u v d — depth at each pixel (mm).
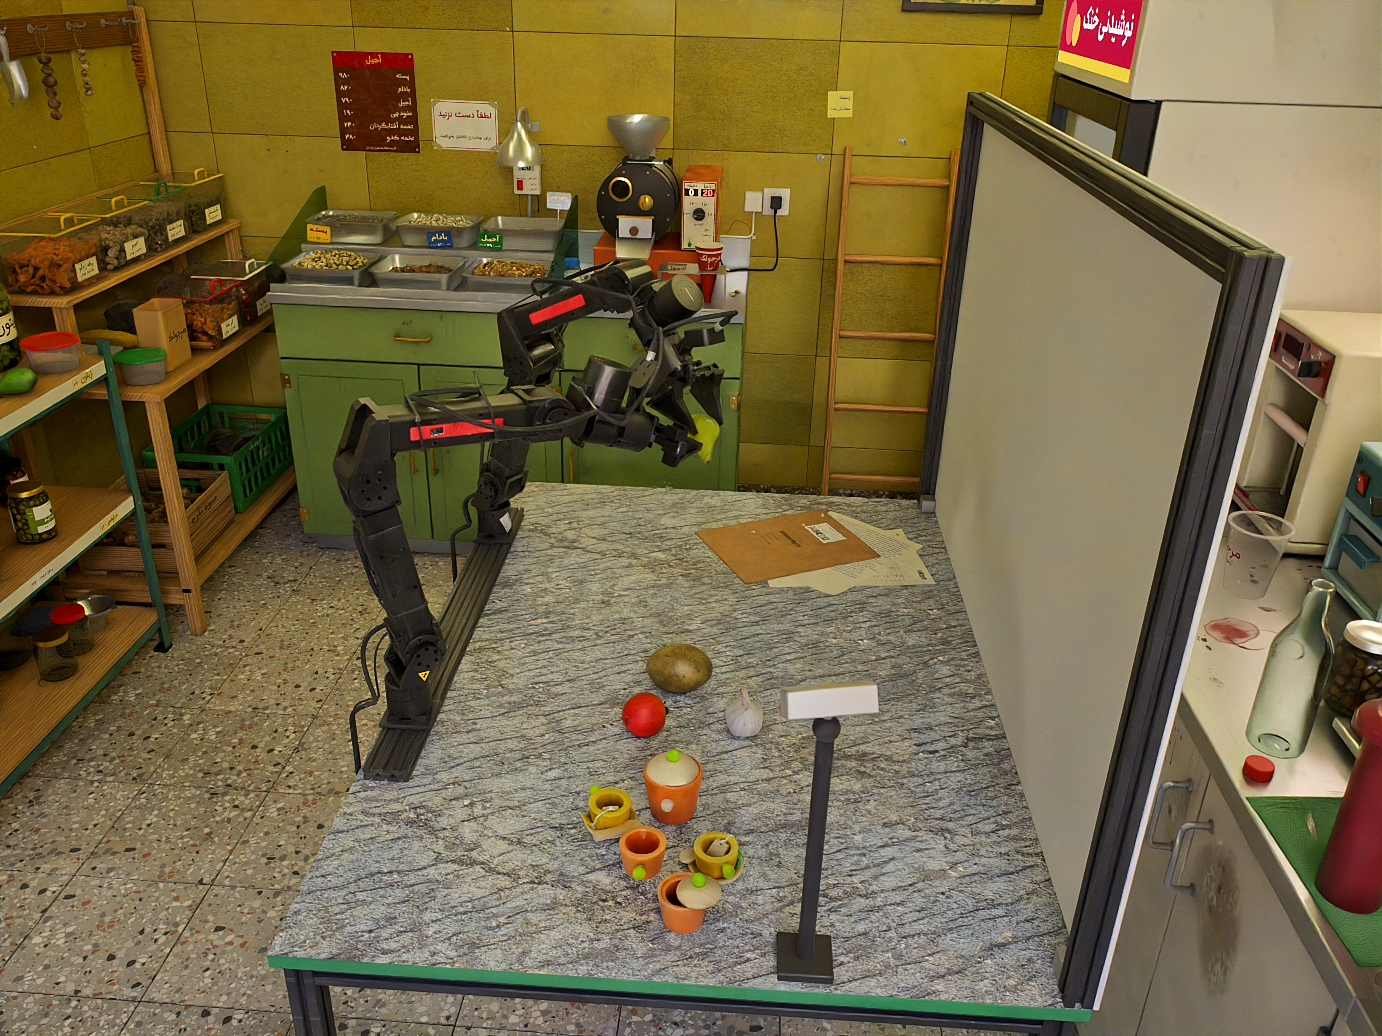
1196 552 944
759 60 3440
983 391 1860
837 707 1065
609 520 2194
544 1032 2075
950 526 2091
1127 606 1133
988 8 3313
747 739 1580
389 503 1413
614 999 1229
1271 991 1287
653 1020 2102
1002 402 1721
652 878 1334
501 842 1383
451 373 3389
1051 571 1411
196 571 3197
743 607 1907
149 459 3559
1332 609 1738
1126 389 1167
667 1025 2093
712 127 3535
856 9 3360
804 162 3561
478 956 1223
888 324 3768
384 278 3306
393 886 1313
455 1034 2064
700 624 1854
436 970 1212
